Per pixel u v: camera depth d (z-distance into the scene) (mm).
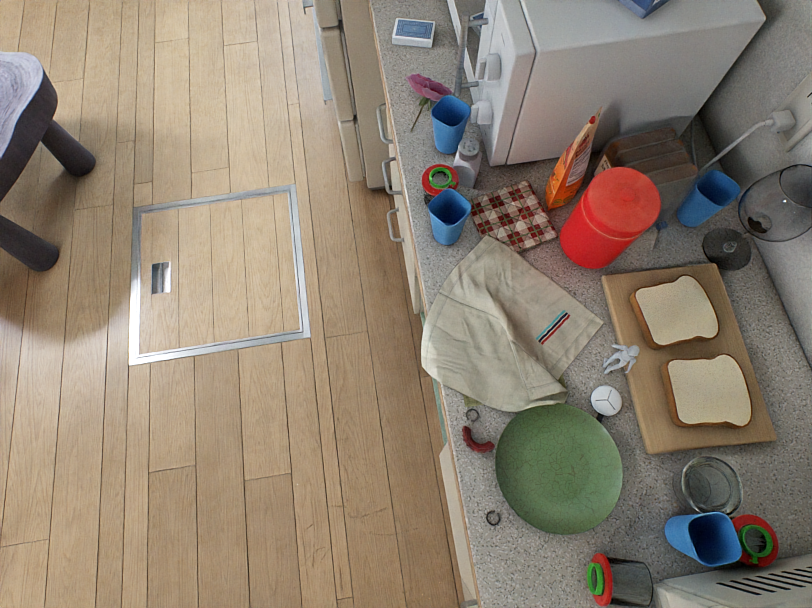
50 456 1742
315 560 1612
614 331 915
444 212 969
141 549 1635
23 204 2089
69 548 1641
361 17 1318
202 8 2442
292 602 1573
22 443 1759
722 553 731
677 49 805
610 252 878
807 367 888
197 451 1735
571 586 782
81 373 1839
